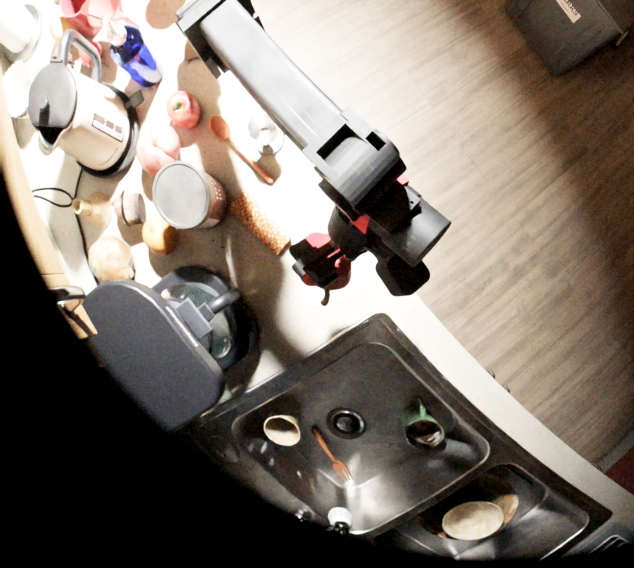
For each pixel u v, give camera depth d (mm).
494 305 1578
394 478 624
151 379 283
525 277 1663
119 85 654
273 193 706
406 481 604
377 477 640
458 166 1760
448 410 776
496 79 1961
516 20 2067
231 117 727
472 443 671
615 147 2027
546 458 637
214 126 703
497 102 1922
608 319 1688
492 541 599
